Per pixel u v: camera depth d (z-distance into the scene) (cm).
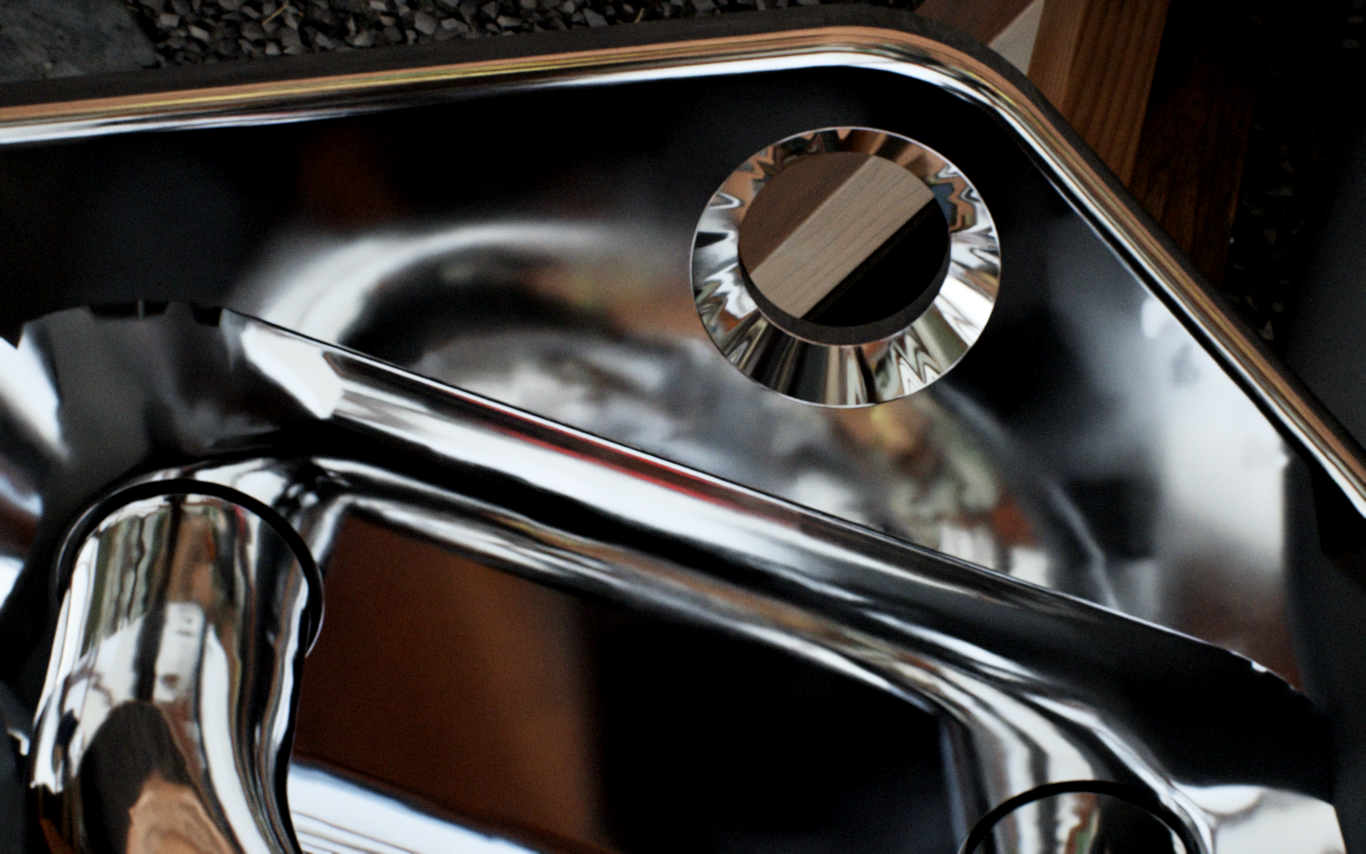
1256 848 11.0
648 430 10.4
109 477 10.3
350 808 10.9
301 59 10.0
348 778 10.8
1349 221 140.3
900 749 10.7
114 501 10.4
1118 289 10.1
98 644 9.6
